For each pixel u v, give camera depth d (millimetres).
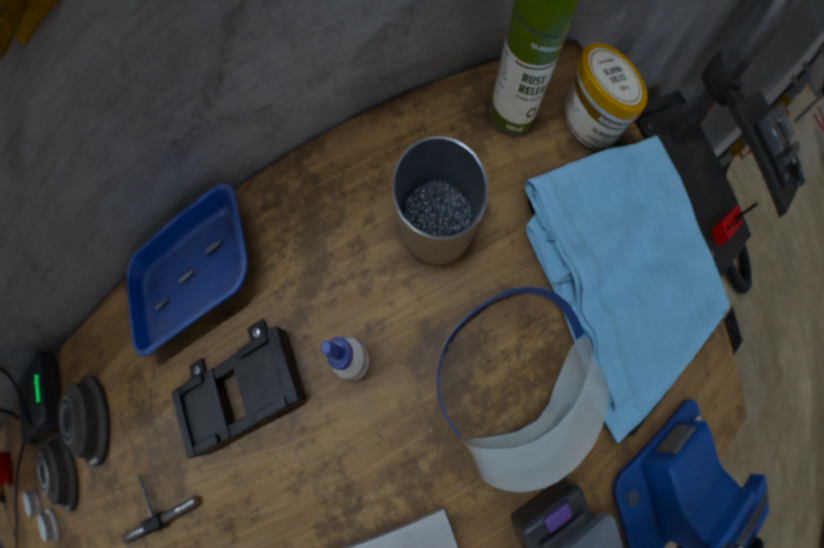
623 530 295
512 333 350
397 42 344
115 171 240
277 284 358
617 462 318
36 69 93
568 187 368
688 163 630
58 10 82
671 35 535
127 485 294
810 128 1854
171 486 301
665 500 263
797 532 911
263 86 298
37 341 276
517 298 358
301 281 360
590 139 386
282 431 324
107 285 346
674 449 263
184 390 302
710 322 335
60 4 81
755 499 185
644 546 280
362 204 380
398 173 315
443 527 299
